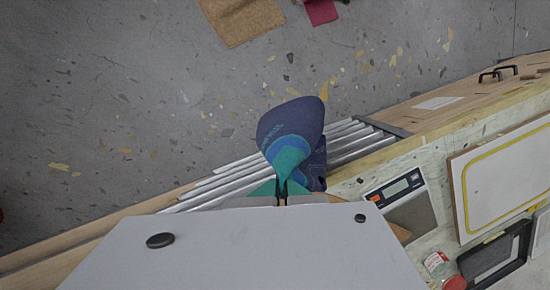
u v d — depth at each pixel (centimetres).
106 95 78.7
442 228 55.8
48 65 70.7
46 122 76.1
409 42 110.4
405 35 108.1
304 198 10.7
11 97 70.8
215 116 93.7
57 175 83.3
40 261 57.1
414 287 6.9
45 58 69.9
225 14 79.8
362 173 39.1
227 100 92.8
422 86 124.0
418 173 42.2
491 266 76.2
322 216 9.0
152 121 86.6
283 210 8.6
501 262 77.9
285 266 6.4
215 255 6.1
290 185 13.0
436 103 78.3
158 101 84.7
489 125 45.7
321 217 8.9
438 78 125.6
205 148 97.6
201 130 94.1
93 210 92.4
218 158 101.4
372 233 8.8
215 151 99.6
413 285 7.0
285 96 100.3
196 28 79.6
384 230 9.2
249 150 104.9
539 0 127.6
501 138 43.5
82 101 77.1
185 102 87.8
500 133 44.7
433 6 107.0
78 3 67.5
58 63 71.3
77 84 74.9
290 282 6.0
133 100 81.8
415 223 46.7
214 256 6.1
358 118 102.3
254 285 5.6
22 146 76.5
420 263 59.3
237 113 96.2
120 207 95.5
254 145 104.7
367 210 10.3
